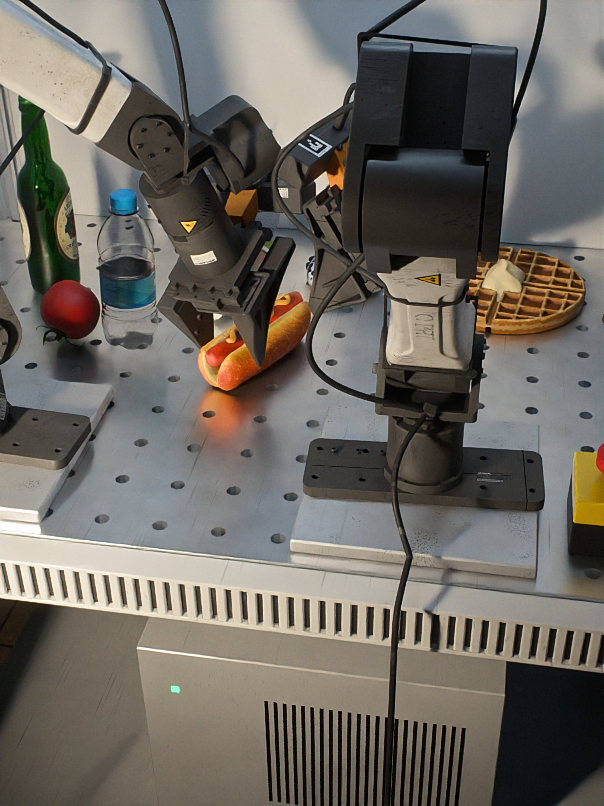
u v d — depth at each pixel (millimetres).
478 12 1204
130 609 904
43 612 1627
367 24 1233
